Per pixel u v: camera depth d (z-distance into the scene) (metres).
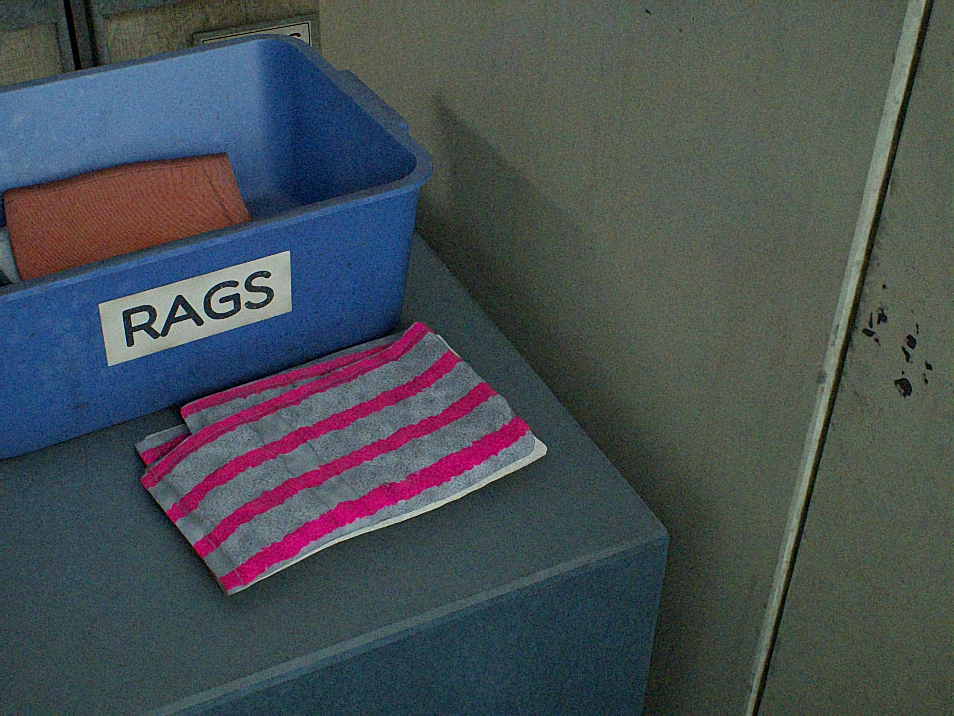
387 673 0.661
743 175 0.619
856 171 0.546
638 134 0.695
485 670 0.698
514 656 0.703
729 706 0.767
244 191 0.953
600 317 0.789
